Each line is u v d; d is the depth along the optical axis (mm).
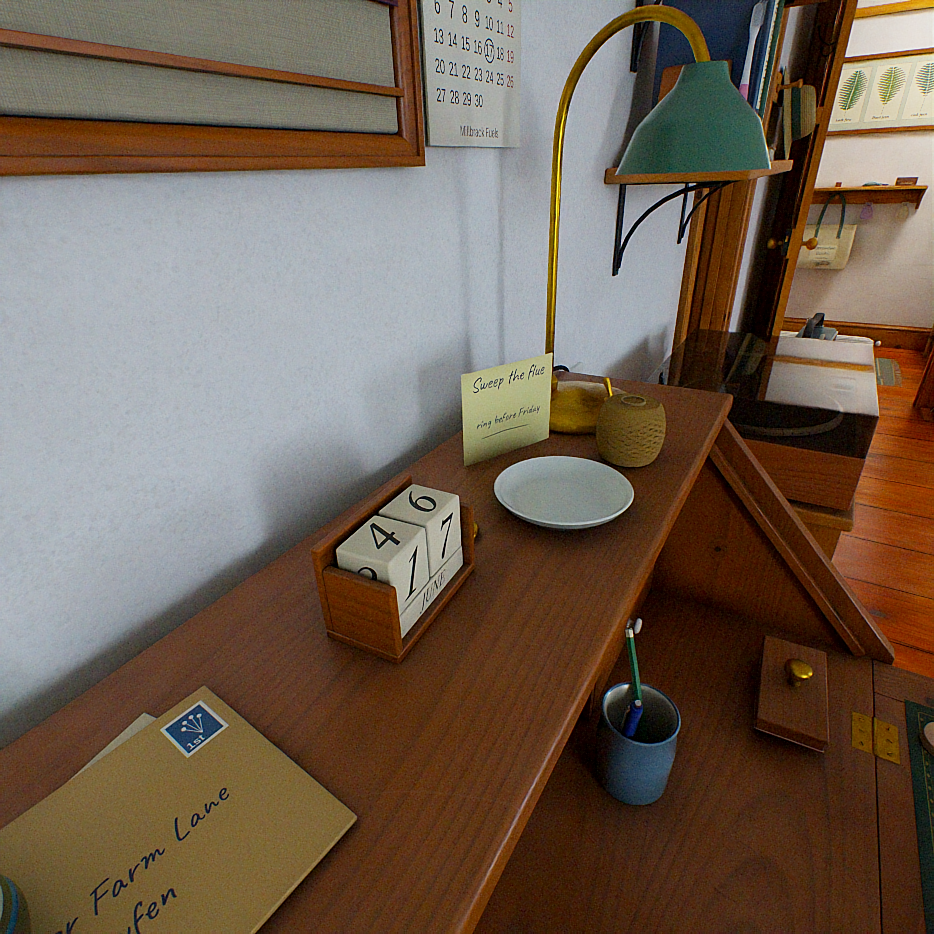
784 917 433
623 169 456
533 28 584
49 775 254
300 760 256
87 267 280
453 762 252
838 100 3793
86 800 238
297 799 235
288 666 306
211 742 260
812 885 451
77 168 249
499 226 613
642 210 1042
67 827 228
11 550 279
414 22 407
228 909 200
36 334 268
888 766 536
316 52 350
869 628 641
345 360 453
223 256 341
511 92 562
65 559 302
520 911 442
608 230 910
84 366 289
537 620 330
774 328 2668
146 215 298
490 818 230
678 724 485
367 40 382
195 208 320
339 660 308
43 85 238
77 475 298
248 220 351
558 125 498
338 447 468
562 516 420
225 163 308
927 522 2205
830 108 2245
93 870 213
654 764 481
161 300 315
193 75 290
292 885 206
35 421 275
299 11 334
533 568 373
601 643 313
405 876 212
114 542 323
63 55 242
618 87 814
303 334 409
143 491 331
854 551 2061
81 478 300
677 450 518
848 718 584
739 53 776
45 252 264
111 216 284
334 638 321
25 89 234
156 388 324
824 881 453
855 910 435
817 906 438
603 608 337
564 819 504
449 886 209
